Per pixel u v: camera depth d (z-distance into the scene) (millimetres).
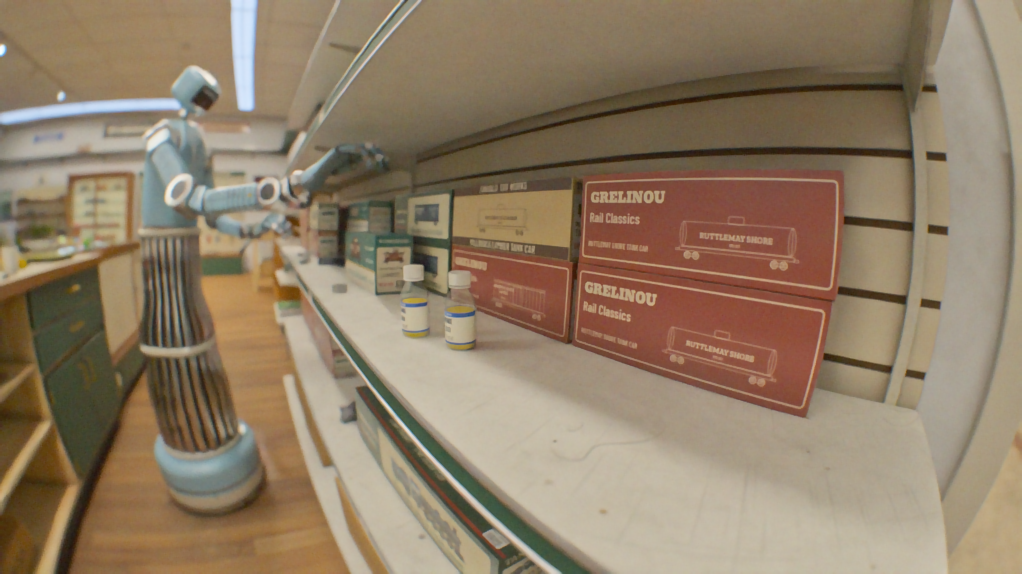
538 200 506
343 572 785
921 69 140
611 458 223
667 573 119
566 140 601
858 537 98
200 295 982
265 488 1071
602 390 334
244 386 1866
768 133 344
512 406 299
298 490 1121
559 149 615
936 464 166
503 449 234
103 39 1685
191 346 871
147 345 779
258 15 2527
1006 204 118
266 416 1601
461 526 440
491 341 476
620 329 409
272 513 951
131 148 4137
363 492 643
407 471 588
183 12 2002
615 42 338
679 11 256
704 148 413
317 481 1071
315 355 1380
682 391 325
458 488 223
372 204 1146
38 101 1815
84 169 3438
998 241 131
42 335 484
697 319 334
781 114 328
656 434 250
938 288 193
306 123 1680
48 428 411
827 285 231
